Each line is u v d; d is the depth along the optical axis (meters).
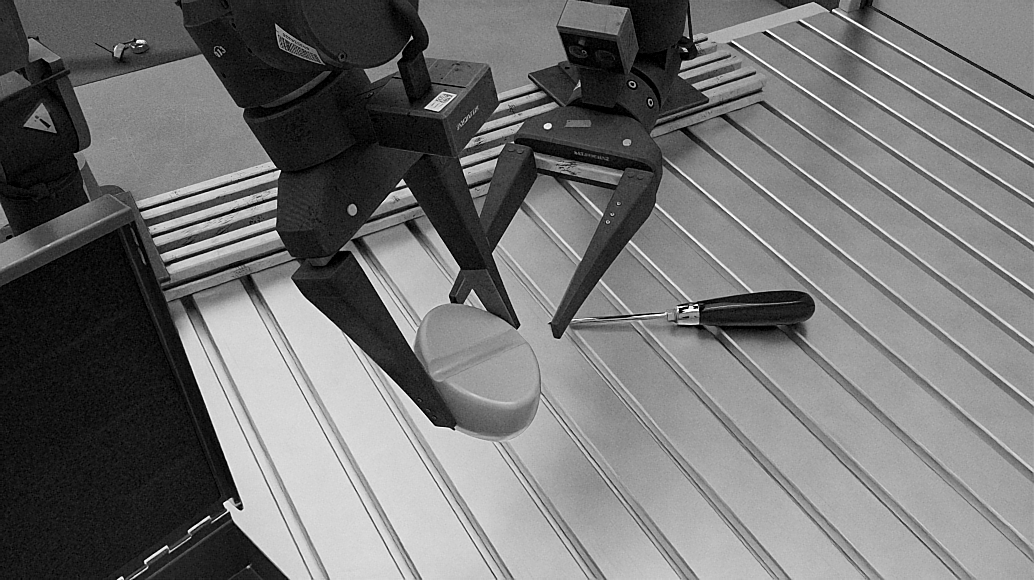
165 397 0.569
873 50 1.204
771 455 0.754
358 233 0.942
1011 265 0.913
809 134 1.075
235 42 0.443
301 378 0.830
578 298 0.612
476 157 0.989
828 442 0.770
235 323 0.861
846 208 0.984
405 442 0.764
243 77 0.455
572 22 0.631
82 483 0.551
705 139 1.065
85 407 0.535
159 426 0.574
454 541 0.699
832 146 1.055
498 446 0.776
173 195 0.945
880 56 1.193
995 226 0.955
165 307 0.530
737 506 0.720
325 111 0.466
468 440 0.766
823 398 0.795
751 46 1.212
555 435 0.769
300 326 0.858
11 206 0.799
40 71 0.767
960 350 0.840
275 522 0.712
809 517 0.727
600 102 0.676
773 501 0.723
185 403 0.587
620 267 0.913
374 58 0.410
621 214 0.633
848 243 0.937
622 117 0.679
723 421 0.791
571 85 1.077
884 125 1.084
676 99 1.055
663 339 0.845
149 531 0.597
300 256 0.493
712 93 1.075
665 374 0.815
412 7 0.411
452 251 0.584
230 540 0.657
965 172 1.019
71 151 0.804
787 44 1.218
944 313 0.867
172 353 0.564
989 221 0.972
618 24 0.622
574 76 1.081
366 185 0.495
